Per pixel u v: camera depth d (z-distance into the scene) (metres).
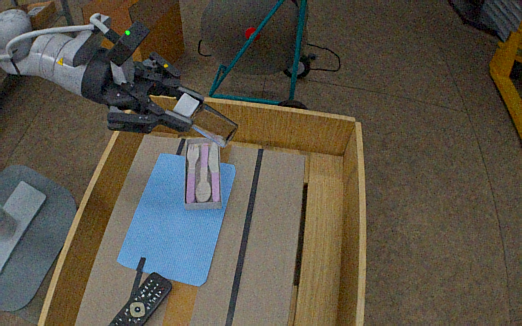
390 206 1.277
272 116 1.134
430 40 2.103
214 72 1.748
